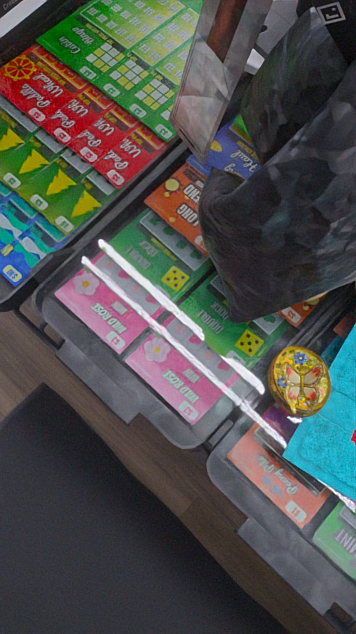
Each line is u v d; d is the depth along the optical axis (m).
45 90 0.609
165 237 0.571
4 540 1.392
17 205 0.577
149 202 0.571
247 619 1.336
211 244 0.434
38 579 1.368
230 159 0.585
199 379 0.530
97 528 1.397
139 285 0.558
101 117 0.601
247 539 0.480
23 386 1.497
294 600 1.355
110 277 0.559
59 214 0.570
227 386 0.529
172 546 1.380
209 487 1.424
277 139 0.415
